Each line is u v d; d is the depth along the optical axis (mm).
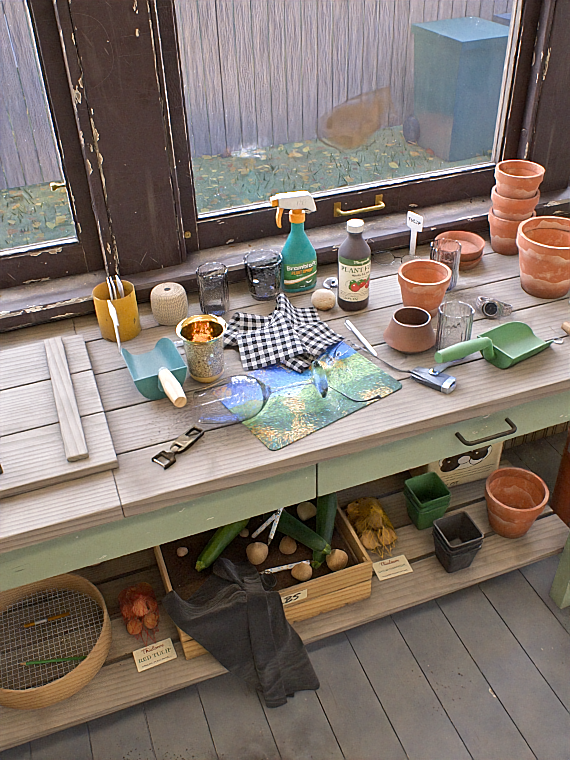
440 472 1980
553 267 1507
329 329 1488
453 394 1321
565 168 1855
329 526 1765
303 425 1262
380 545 1857
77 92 1347
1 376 1373
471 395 1317
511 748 1654
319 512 1783
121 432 1265
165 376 1237
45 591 1794
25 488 1148
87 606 1745
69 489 1158
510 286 1620
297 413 1288
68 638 1676
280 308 1501
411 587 1777
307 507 1862
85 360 1406
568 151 1828
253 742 1683
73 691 1574
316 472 1299
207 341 1293
